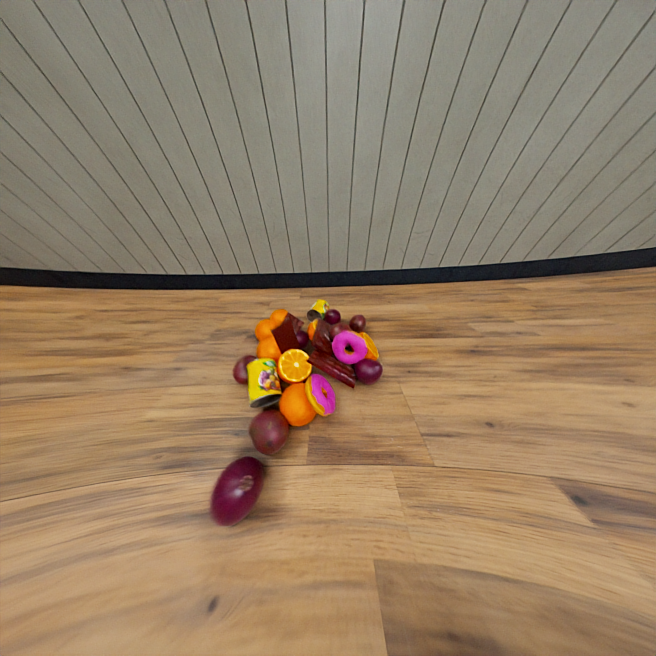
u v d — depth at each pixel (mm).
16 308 863
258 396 357
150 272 1006
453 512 272
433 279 1035
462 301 836
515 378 466
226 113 646
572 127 702
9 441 395
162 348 607
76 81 644
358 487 292
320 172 727
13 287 1065
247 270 990
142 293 1024
